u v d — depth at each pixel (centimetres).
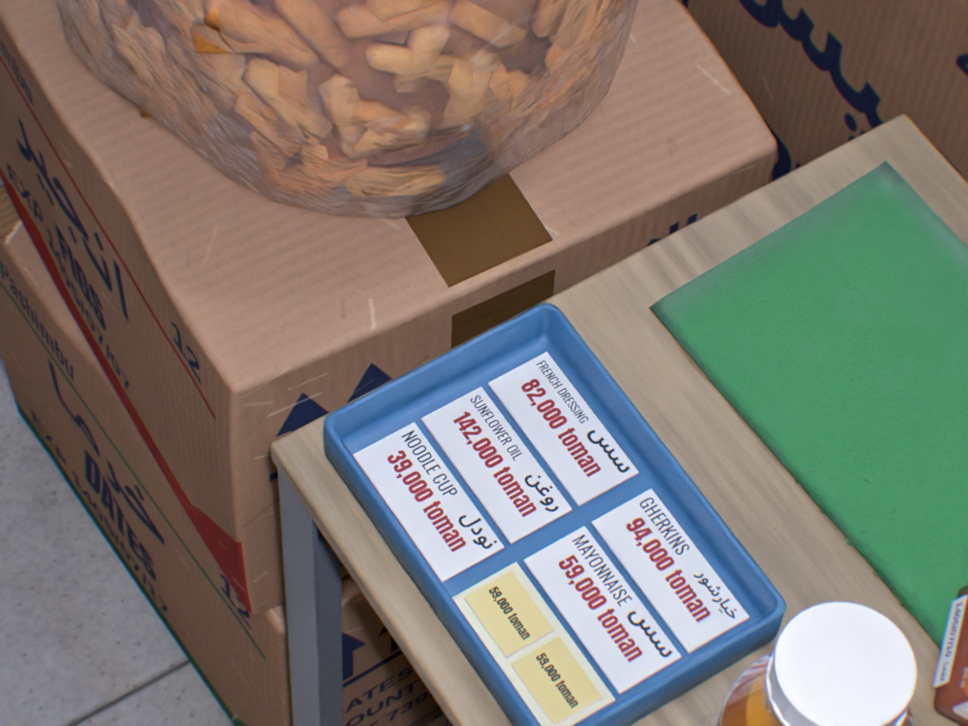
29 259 121.9
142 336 105.7
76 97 102.2
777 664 69.0
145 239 99.0
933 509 89.6
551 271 100.5
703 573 87.8
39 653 133.6
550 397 91.4
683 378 92.7
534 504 89.0
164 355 103.3
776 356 92.7
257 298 97.5
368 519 89.0
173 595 127.4
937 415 91.5
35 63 103.0
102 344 116.0
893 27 116.9
